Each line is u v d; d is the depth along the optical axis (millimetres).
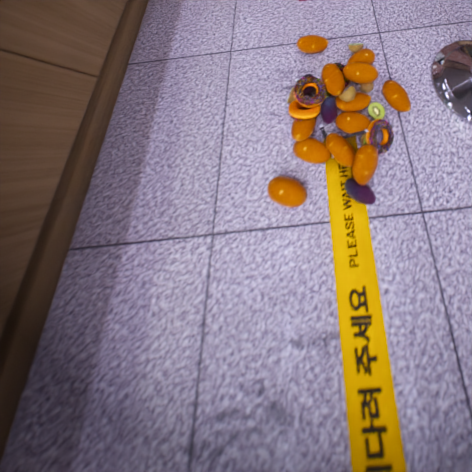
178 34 796
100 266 521
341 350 434
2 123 450
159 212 560
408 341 433
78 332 474
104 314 484
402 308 453
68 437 413
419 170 557
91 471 394
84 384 441
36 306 475
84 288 506
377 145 531
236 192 566
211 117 655
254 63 722
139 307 484
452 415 391
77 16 609
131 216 561
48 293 495
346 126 563
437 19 742
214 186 576
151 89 710
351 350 433
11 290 435
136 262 519
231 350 446
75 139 581
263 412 408
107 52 680
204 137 632
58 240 523
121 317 480
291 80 687
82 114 593
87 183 596
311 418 401
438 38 711
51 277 503
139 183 592
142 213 562
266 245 515
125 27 764
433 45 702
